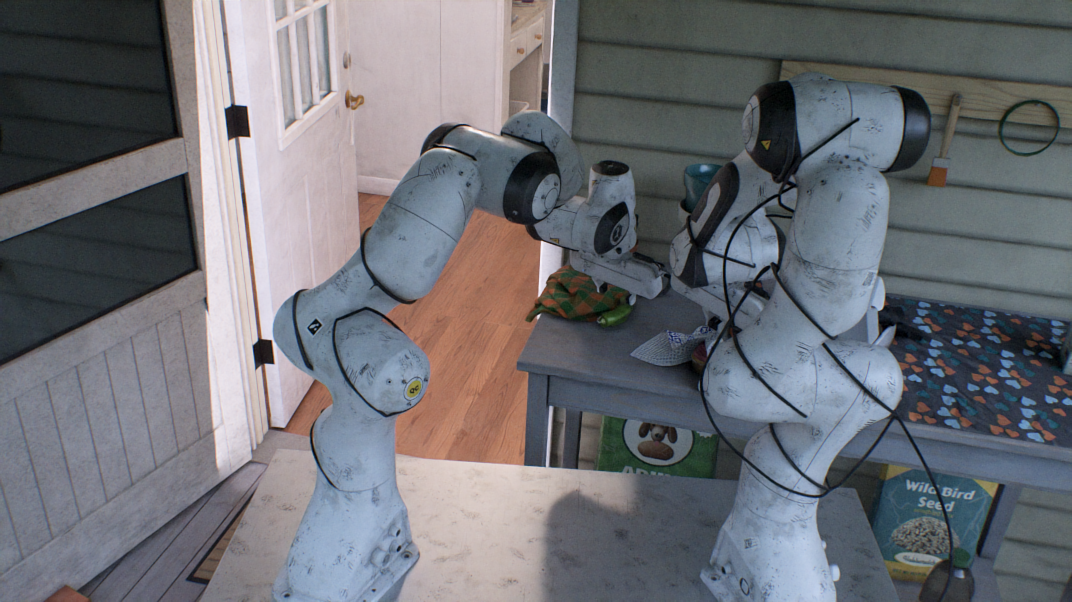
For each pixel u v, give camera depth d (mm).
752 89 1973
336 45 3093
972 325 1954
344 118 3291
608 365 1746
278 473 1482
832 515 1450
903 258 2061
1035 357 1843
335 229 3307
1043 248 1985
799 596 1202
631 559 1343
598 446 2277
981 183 1943
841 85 1055
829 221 1016
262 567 1296
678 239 1429
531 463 1875
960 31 1830
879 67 1887
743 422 1715
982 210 1974
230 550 1323
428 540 1360
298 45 4597
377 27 4456
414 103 4589
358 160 4809
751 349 1126
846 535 1410
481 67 4423
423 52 4458
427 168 1181
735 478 2437
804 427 1193
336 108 3190
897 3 1827
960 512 2071
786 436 1213
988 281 2035
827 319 1068
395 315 3688
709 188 1330
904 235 2043
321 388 3196
